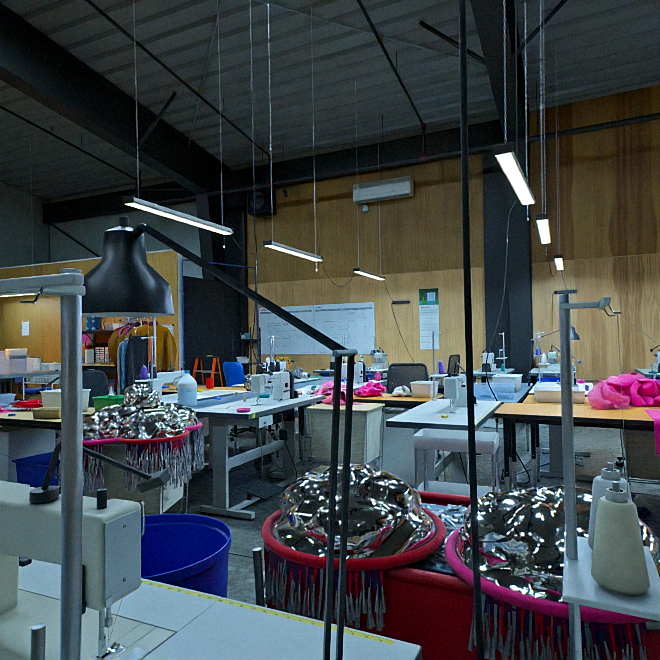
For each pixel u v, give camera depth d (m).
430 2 6.359
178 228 11.518
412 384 4.521
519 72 7.501
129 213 12.148
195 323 9.406
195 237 11.313
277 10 6.581
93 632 0.913
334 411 0.568
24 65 7.059
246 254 10.684
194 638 0.885
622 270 7.814
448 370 8.061
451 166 8.915
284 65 7.624
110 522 0.809
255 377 4.023
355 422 4.034
